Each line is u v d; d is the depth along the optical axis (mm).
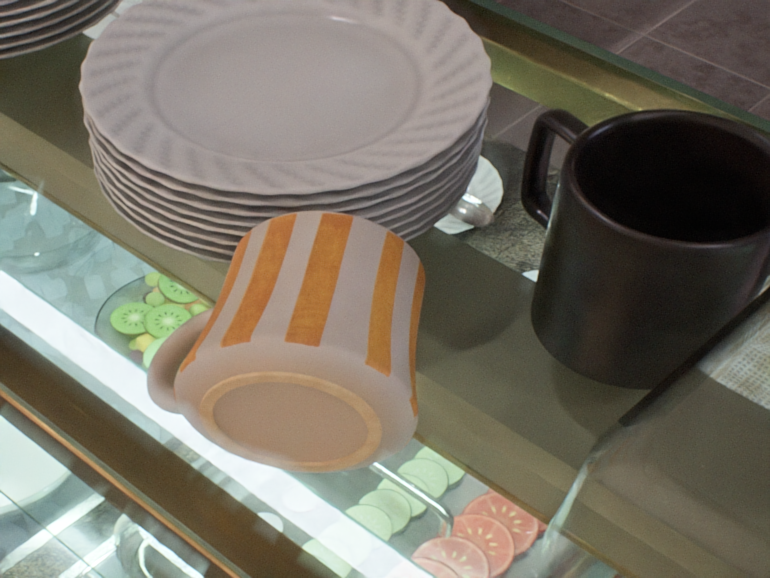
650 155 546
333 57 632
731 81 2861
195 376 489
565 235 514
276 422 499
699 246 475
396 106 604
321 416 490
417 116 590
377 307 497
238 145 589
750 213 536
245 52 638
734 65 2900
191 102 612
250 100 611
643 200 570
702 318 512
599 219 487
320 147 586
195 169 565
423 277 544
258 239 533
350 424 491
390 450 504
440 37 627
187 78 625
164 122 598
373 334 484
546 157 581
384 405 480
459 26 627
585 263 509
